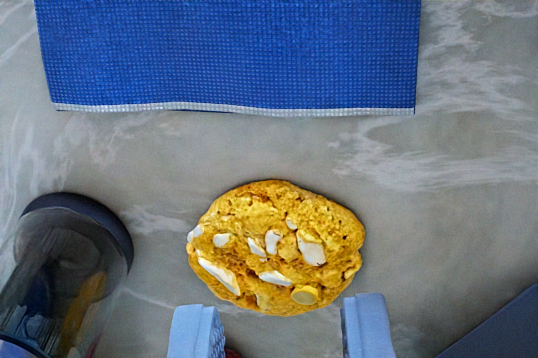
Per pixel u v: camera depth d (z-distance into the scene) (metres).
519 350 0.275
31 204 0.309
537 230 0.289
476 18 0.251
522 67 0.257
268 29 0.252
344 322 0.199
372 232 0.299
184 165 0.295
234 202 0.292
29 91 0.287
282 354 0.339
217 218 0.295
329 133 0.280
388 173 0.285
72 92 0.275
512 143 0.272
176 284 0.326
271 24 0.251
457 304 0.313
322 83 0.260
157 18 0.257
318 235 0.291
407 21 0.247
